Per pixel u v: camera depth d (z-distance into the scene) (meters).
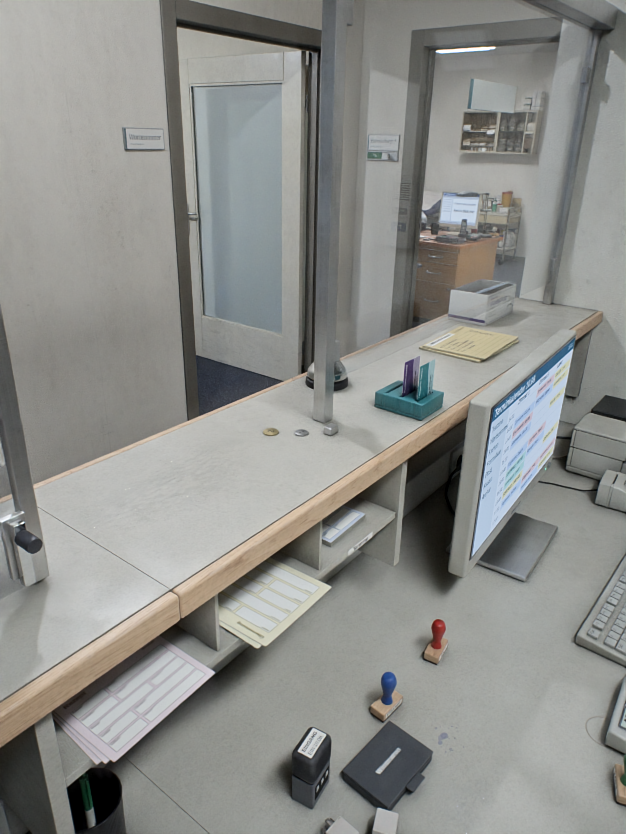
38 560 0.660
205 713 0.957
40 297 2.499
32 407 2.597
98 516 0.794
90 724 0.691
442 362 1.369
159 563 0.709
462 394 1.199
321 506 0.843
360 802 0.834
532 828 0.808
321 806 0.828
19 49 2.203
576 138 1.700
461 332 1.550
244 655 1.065
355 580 1.250
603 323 1.827
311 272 3.941
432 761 0.891
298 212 3.821
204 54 4.172
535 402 1.243
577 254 1.813
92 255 2.631
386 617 1.156
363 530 1.046
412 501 1.474
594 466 1.627
